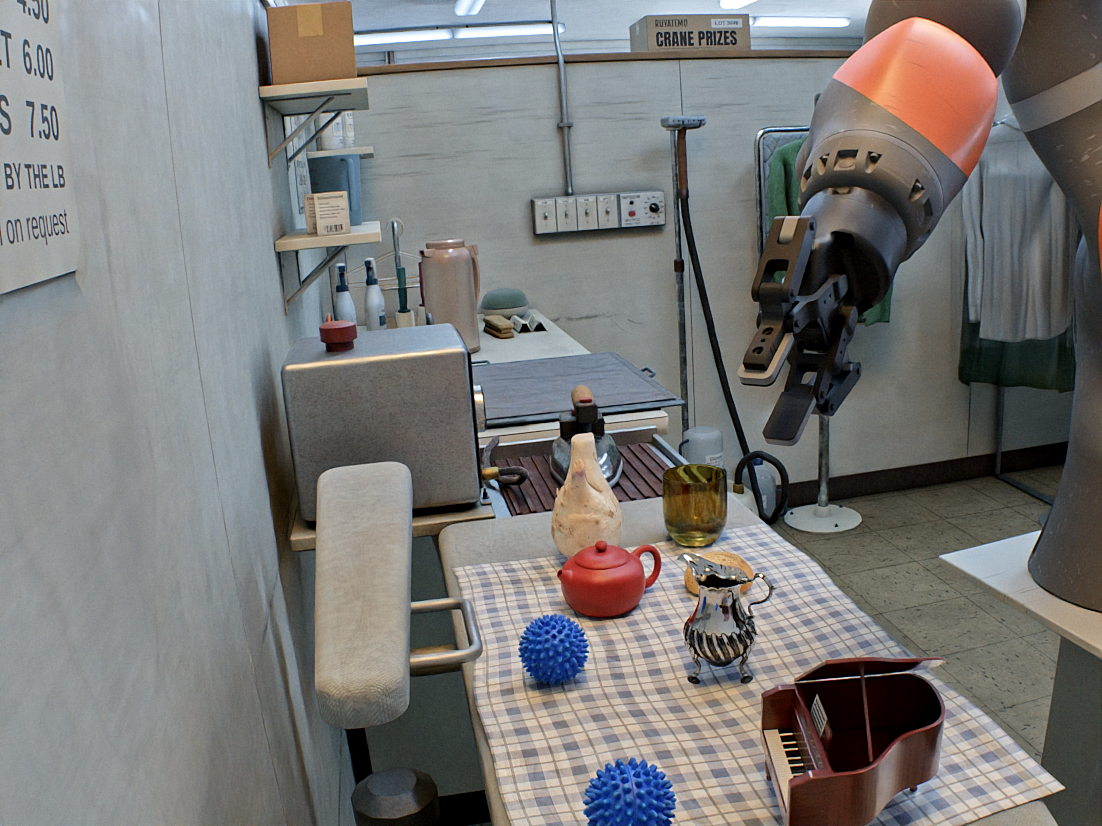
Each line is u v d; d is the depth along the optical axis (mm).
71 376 527
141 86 746
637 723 786
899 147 613
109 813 480
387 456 1295
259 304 1389
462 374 1288
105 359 598
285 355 1666
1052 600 1001
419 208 3226
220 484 949
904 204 610
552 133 3250
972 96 646
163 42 837
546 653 832
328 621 699
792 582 1030
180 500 768
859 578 3068
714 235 3443
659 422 1834
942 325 3706
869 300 616
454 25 9798
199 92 1016
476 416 1312
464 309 2559
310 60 1600
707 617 824
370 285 2780
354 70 1620
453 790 1964
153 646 628
